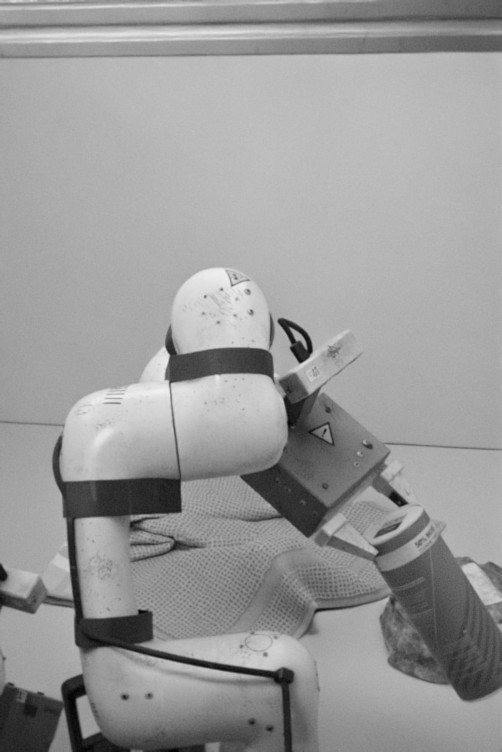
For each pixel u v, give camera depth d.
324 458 1.303
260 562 1.629
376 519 1.803
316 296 1.891
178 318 1.118
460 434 1.936
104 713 1.065
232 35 0.775
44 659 1.611
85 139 1.866
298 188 1.825
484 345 1.865
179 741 1.072
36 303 2.003
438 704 1.492
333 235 1.844
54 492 1.927
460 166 1.759
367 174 1.794
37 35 0.808
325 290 1.884
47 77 1.838
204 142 1.827
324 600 1.645
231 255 1.893
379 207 1.811
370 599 1.654
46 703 1.189
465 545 1.742
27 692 1.158
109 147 1.863
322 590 1.643
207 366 1.089
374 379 1.929
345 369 1.932
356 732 1.465
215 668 1.037
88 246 1.940
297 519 1.299
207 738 1.073
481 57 1.690
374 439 1.341
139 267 1.936
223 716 1.061
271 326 1.212
